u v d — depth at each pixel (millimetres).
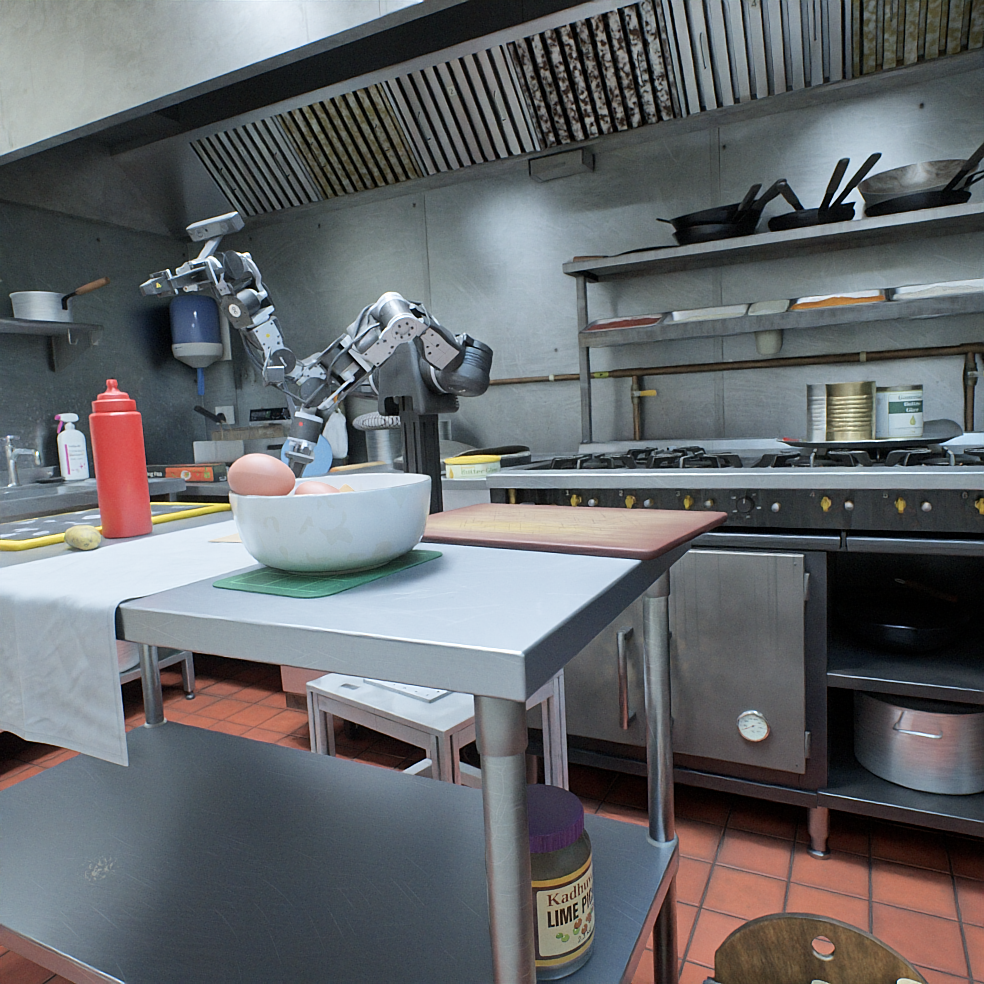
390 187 2897
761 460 1846
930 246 2179
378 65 2530
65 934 956
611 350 2667
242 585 796
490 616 635
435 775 1415
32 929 969
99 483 1194
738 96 2306
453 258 2920
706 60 2216
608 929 912
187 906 998
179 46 1921
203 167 3108
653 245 2553
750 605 1636
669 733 1063
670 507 1748
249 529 798
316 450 2744
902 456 1705
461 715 1452
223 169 3089
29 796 1324
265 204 3176
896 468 1537
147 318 3384
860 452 1744
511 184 2769
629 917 932
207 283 1360
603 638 1810
